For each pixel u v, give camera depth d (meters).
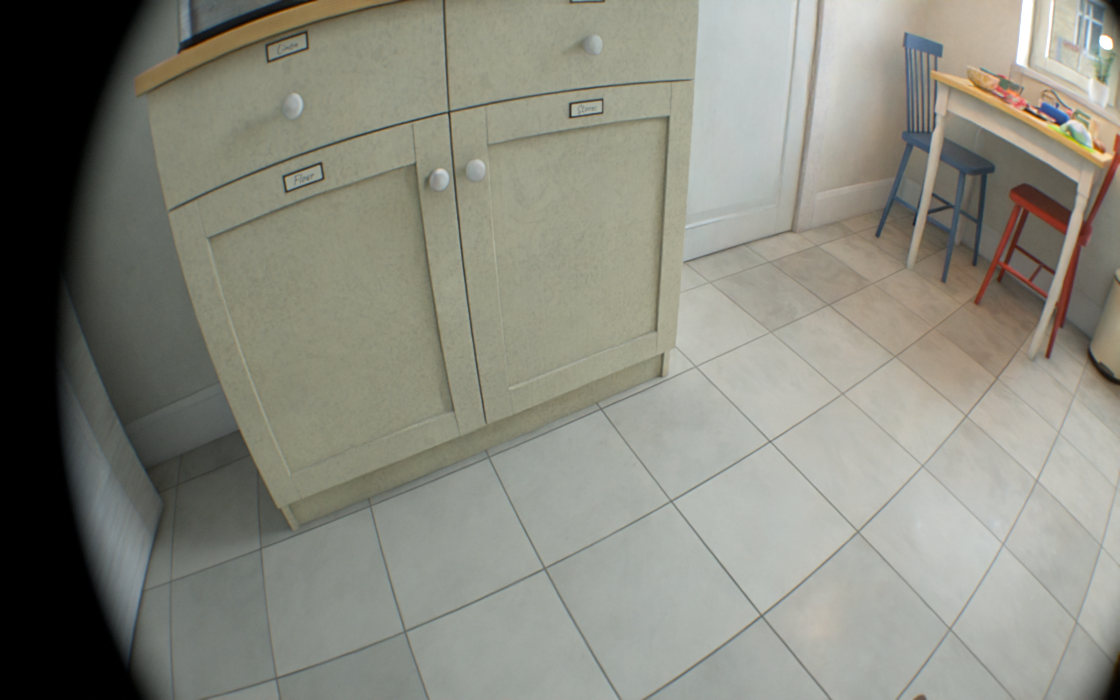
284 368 0.778
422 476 1.096
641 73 0.910
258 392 0.761
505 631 0.842
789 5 1.549
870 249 2.041
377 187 0.750
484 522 1.019
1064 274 1.291
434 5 0.654
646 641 0.842
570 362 1.158
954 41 1.904
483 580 0.917
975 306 1.750
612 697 0.761
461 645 0.811
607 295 1.129
